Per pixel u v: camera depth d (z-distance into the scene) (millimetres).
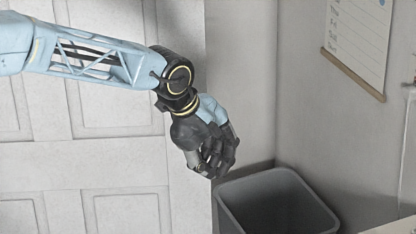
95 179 2137
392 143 2006
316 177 2460
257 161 2706
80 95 2001
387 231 1837
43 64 1194
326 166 2378
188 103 1454
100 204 2186
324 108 2301
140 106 2022
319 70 2274
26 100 2011
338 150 2283
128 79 1329
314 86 2326
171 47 1931
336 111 2238
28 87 1982
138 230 2239
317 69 2284
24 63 1177
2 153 2085
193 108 1464
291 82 2464
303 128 2462
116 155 2098
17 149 2079
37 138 2063
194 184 2155
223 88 2496
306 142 2466
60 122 2039
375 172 2119
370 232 1836
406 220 1868
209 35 2379
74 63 1958
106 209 2196
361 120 2121
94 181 2141
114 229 2235
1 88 1984
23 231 2229
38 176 2127
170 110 1470
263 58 2503
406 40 1845
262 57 2499
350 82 2127
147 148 2088
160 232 2248
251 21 2416
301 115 2453
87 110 2024
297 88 2434
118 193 2176
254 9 2400
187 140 1489
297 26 2336
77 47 1282
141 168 2122
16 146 2074
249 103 2568
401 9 1835
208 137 1495
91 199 2184
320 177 2434
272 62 2525
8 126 2044
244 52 2462
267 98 2589
